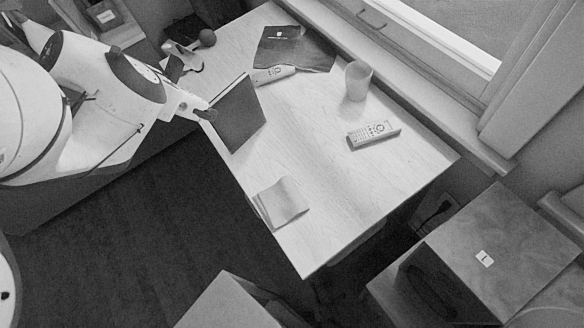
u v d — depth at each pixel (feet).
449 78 2.719
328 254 2.408
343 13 3.481
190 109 2.057
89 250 5.377
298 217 2.591
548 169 2.155
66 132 0.885
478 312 1.742
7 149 0.681
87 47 1.412
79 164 1.266
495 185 1.926
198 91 3.496
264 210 2.646
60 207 5.368
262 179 2.820
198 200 5.548
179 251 5.129
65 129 0.871
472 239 1.792
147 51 4.321
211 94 3.443
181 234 5.273
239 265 4.871
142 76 1.412
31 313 4.979
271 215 2.612
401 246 4.656
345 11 3.445
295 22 3.842
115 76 1.355
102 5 3.976
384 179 2.646
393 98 3.200
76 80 1.365
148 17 5.329
